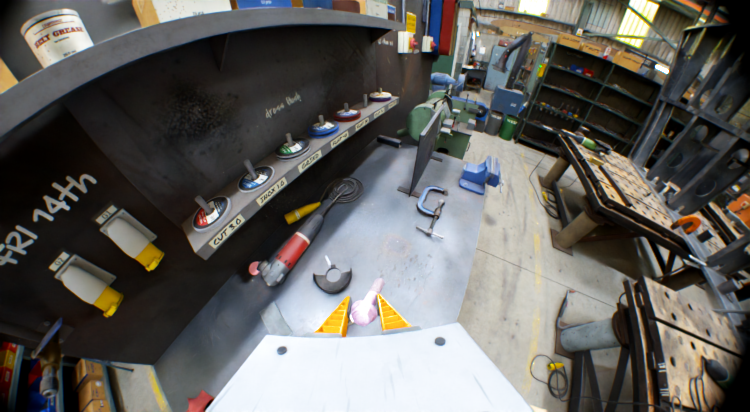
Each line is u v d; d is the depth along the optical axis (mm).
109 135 170
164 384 272
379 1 447
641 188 777
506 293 1165
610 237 966
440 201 703
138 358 261
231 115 382
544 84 1878
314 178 788
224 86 334
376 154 1009
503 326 1002
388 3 671
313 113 626
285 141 572
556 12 2932
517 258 1351
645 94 960
